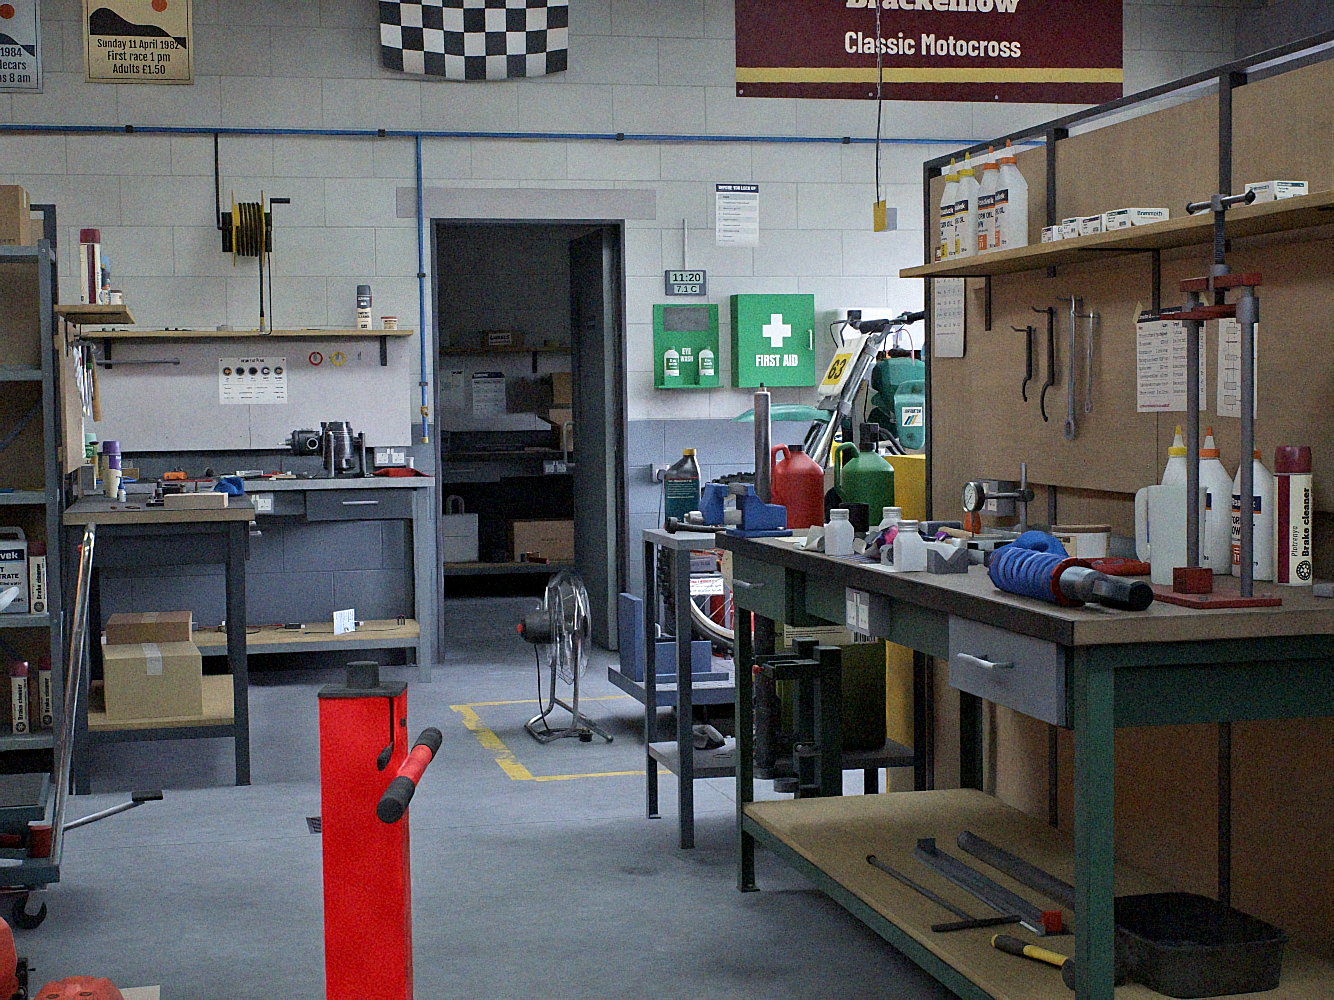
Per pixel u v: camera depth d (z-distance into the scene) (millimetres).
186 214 9066
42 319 6514
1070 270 4648
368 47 9213
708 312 9634
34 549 6612
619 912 4858
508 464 12342
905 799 5064
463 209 9348
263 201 8809
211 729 6493
